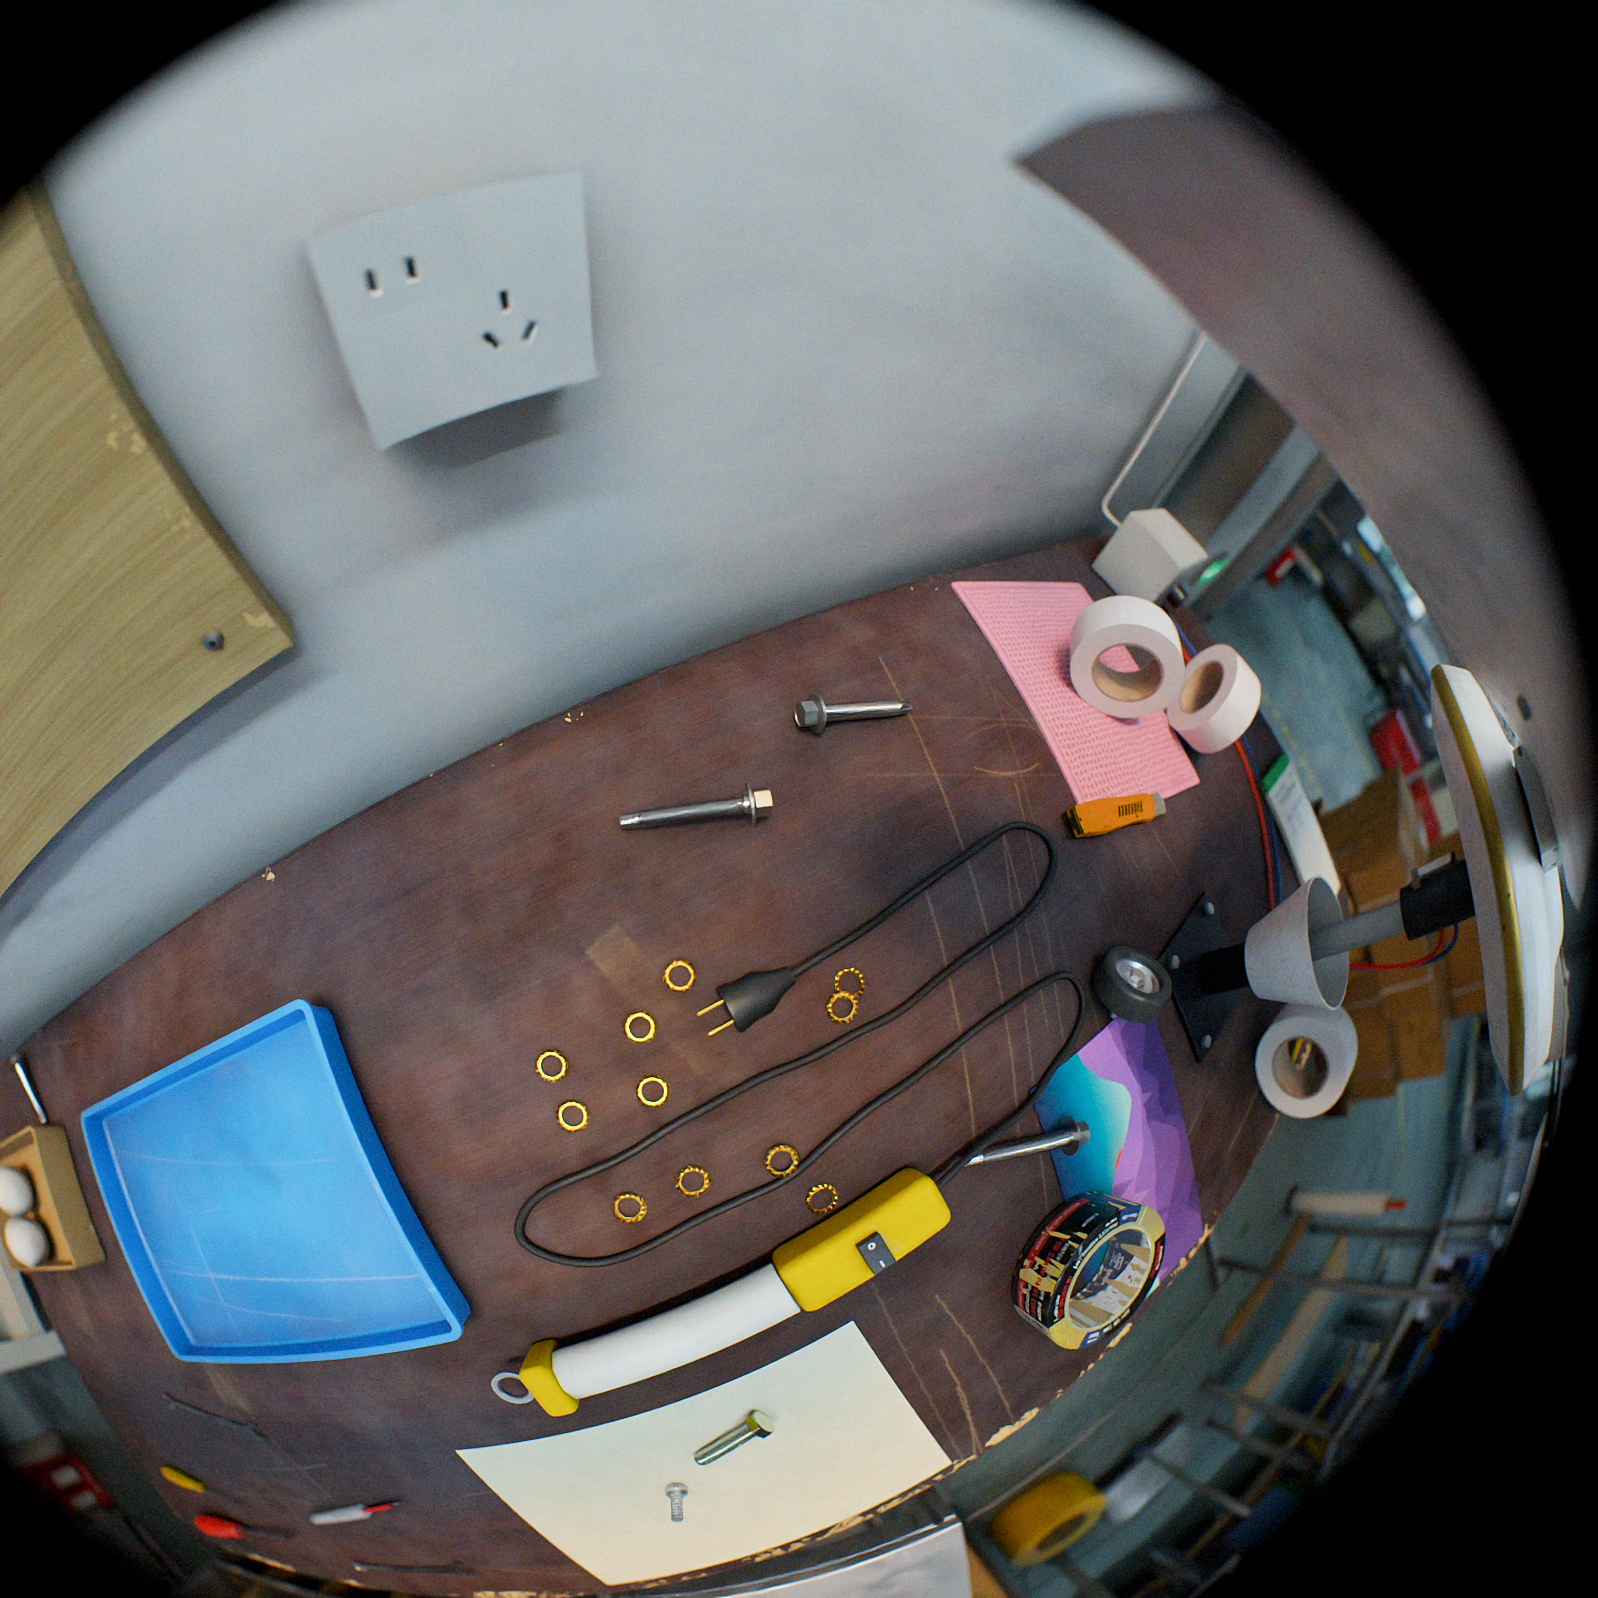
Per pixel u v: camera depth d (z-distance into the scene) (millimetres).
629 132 67
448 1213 238
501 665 314
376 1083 264
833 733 356
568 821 328
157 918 293
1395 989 570
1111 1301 175
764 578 363
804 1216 245
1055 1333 165
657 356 174
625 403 192
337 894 305
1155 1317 684
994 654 393
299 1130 244
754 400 216
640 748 347
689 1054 280
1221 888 319
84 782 155
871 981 295
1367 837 784
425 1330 193
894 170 90
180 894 294
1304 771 1444
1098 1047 274
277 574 174
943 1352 201
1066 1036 280
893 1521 182
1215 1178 223
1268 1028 267
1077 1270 180
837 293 161
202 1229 202
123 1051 246
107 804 191
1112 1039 275
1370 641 2026
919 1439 169
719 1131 264
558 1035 281
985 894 316
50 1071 221
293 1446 131
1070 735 363
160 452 87
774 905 311
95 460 67
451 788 334
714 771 342
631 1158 257
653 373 182
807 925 307
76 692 122
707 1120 266
